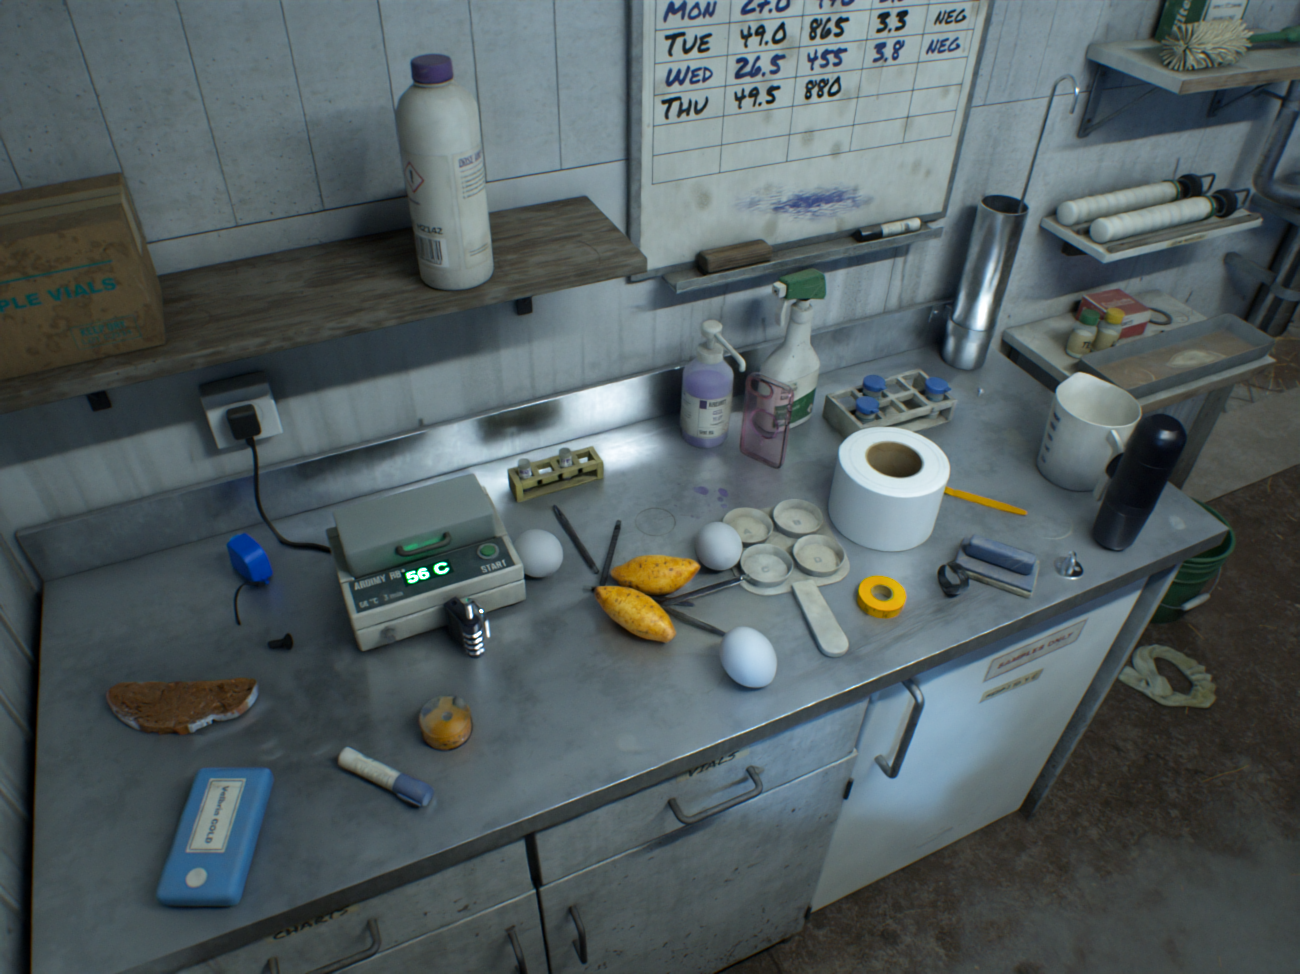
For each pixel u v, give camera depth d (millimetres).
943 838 1797
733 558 1210
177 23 903
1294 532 2626
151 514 1220
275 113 997
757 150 1275
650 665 1127
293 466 1271
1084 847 1886
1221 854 1870
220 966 926
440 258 990
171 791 983
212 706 1052
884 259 1528
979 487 1389
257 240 1074
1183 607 2275
